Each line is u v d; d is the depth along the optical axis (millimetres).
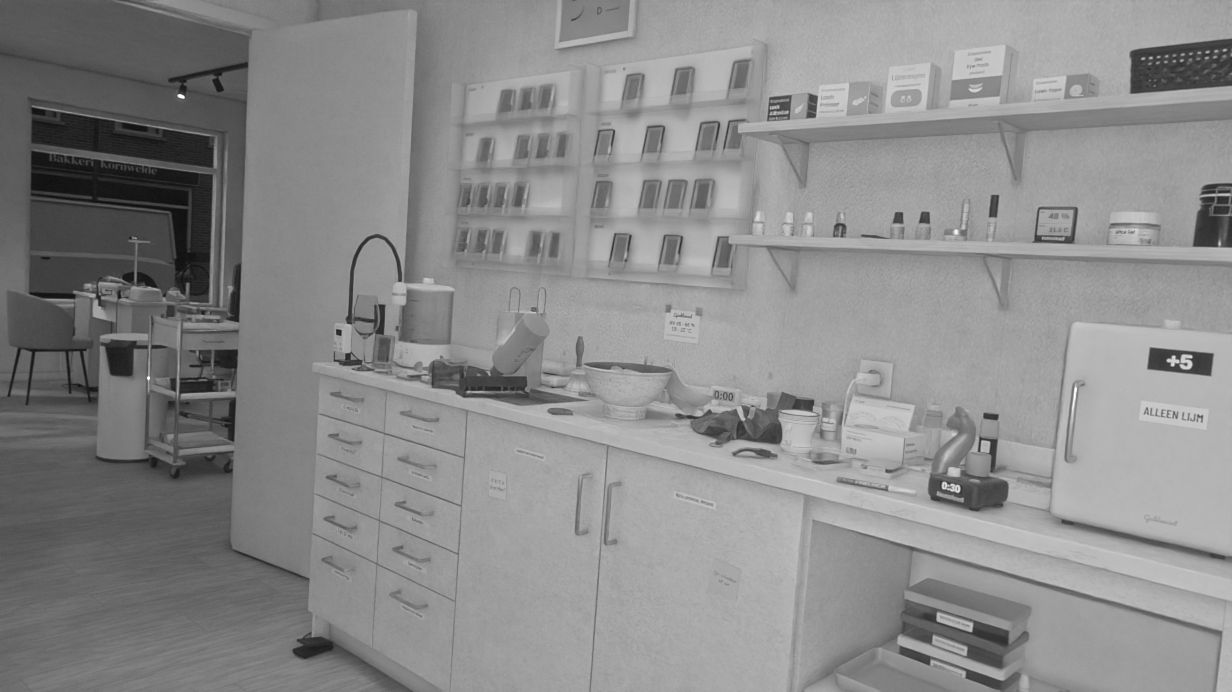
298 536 3488
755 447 1935
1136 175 1741
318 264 3381
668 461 1894
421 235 3297
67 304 7750
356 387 2703
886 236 2081
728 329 2381
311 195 3393
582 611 2070
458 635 2380
